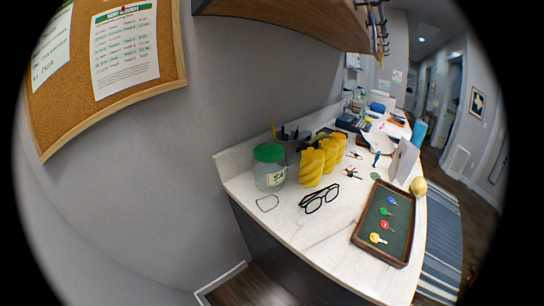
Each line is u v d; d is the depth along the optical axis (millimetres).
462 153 733
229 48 302
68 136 97
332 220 296
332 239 255
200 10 182
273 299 656
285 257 353
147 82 204
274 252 407
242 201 376
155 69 204
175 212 368
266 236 382
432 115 1844
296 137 457
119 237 237
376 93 1123
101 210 192
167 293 361
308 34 437
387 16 1127
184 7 175
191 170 367
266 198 380
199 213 436
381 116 945
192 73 273
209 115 347
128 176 242
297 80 528
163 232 353
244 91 390
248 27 302
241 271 862
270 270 663
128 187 247
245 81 378
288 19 290
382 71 1946
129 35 128
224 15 236
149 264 331
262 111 467
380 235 220
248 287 747
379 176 388
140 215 285
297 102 580
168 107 267
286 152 452
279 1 183
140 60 173
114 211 223
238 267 805
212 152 395
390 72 1813
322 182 409
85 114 124
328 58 636
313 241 260
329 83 733
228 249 648
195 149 354
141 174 267
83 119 123
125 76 165
